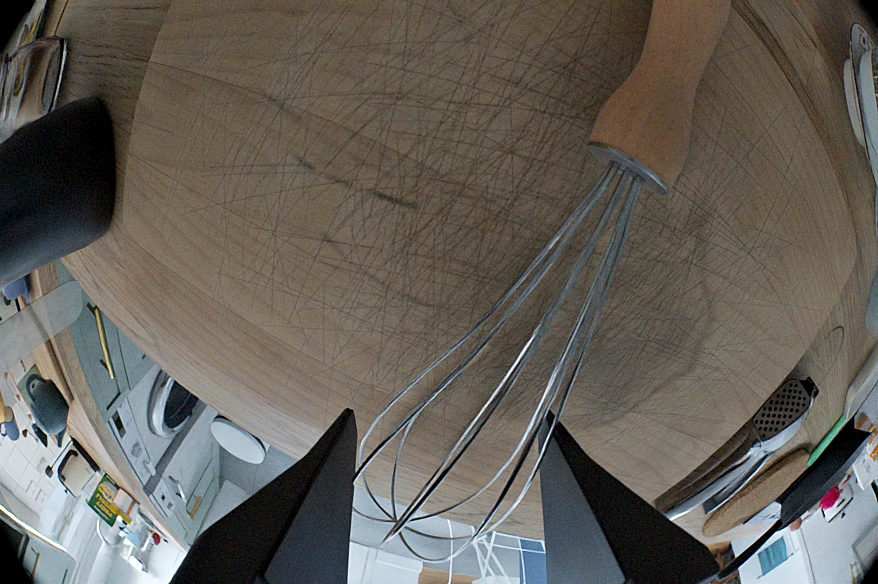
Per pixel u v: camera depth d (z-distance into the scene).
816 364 0.139
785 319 0.102
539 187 0.091
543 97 0.079
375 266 0.107
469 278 0.106
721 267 0.095
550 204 0.093
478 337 0.116
